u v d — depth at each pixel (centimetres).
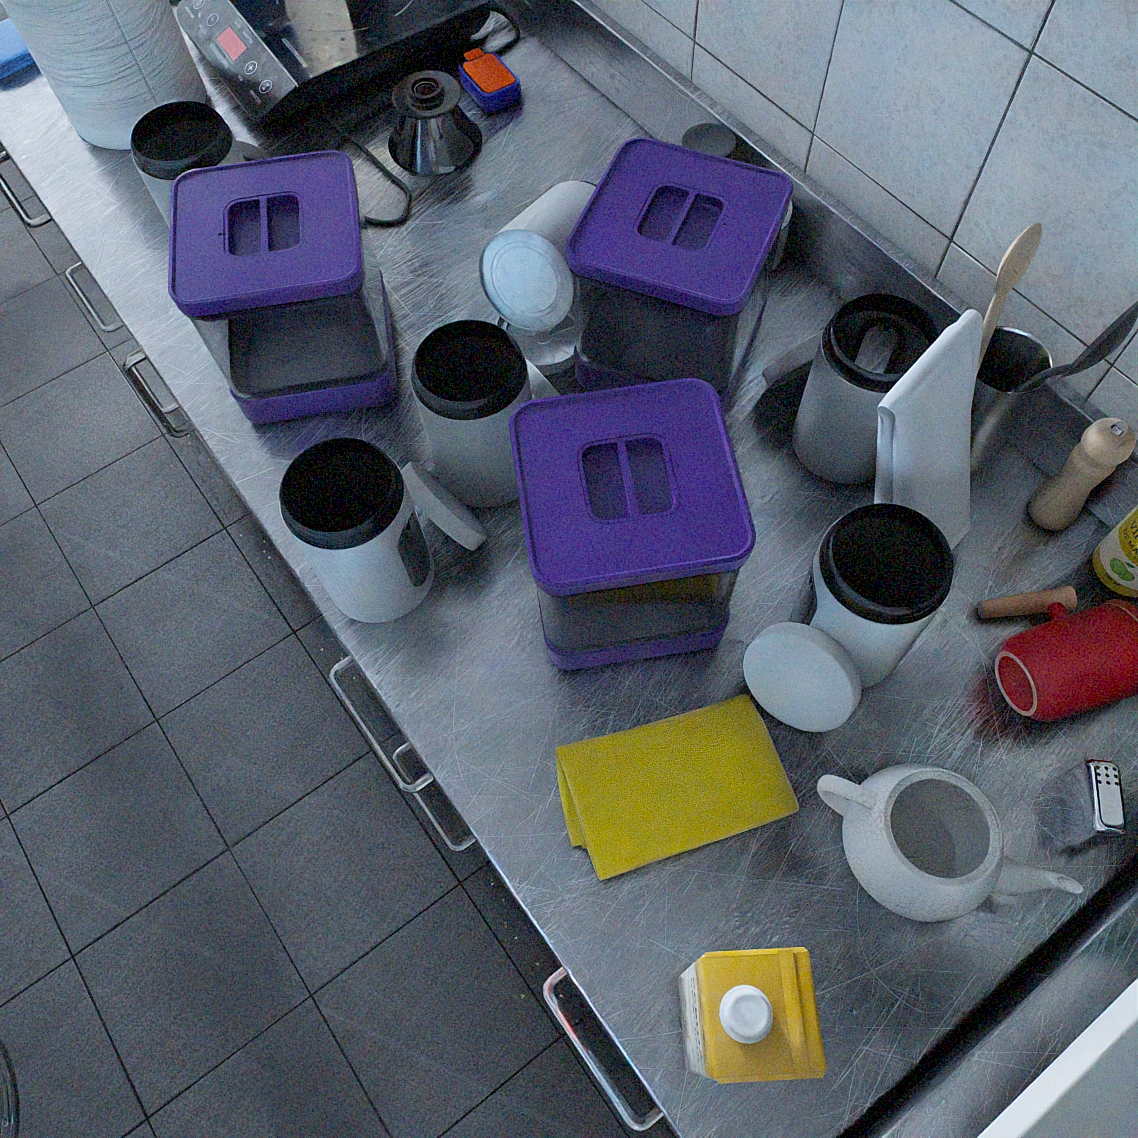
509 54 131.2
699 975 59.1
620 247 87.6
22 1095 151.4
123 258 115.8
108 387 214.9
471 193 119.2
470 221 117.1
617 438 78.1
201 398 105.9
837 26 90.8
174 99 122.4
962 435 84.0
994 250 90.3
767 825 83.2
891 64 88.0
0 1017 156.6
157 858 167.5
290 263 87.8
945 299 96.6
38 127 127.0
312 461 83.3
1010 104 80.4
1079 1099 62.2
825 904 80.2
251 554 194.5
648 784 83.5
